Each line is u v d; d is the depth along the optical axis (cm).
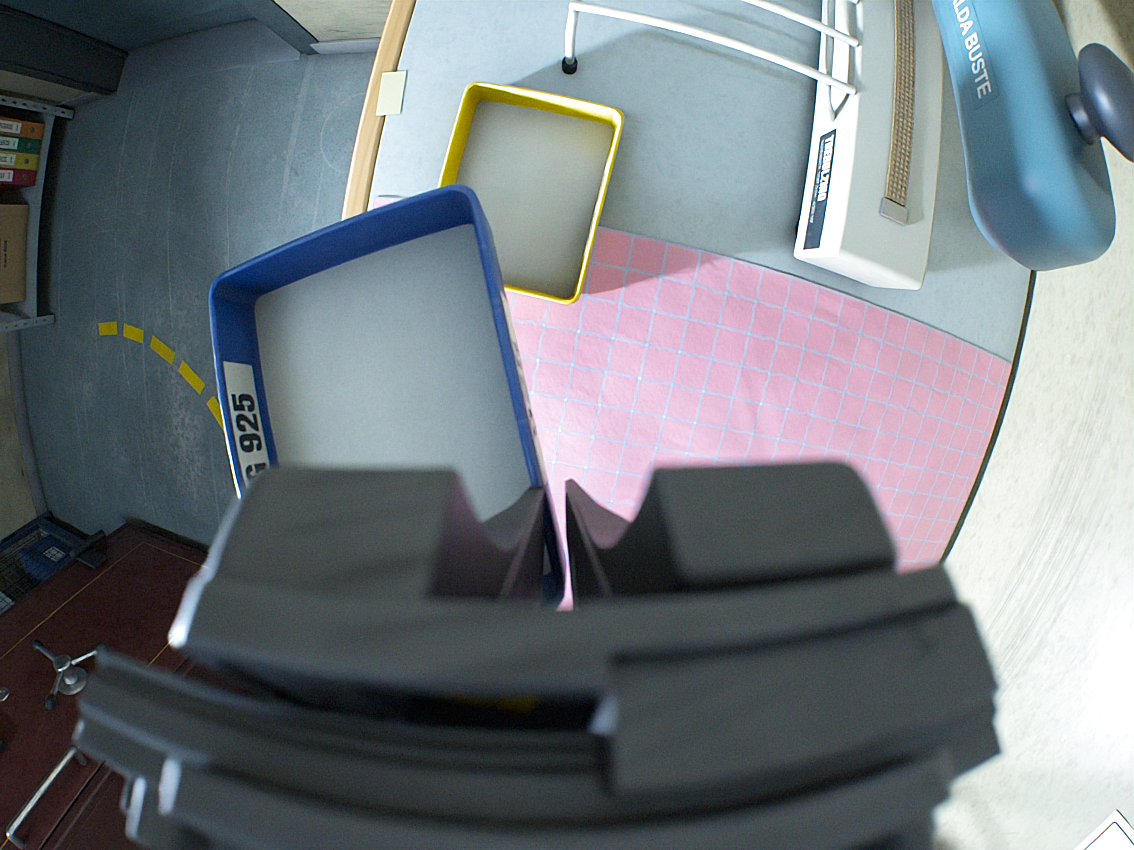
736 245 29.9
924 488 35.5
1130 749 10.5
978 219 13.7
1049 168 8.8
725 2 23.9
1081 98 7.1
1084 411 23.4
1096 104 6.2
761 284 30.6
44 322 110.5
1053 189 9.0
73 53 63.5
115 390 125.6
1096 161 8.2
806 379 32.7
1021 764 20.1
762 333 31.7
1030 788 17.9
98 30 64.1
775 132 27.2
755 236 29.7
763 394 33.1
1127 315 18.4
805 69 19.9
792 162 27.8
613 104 27.1
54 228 104.6
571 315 31.6
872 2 17.7
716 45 25.2
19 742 43.3
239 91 96.7
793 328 31.5
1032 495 28.6
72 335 118.6
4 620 67.6
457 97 26.9
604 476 35.2
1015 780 19.8
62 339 118.9
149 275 113.4
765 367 32.5
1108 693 14.7
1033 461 29.0
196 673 93.9
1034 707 21.5
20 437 125.4
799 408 33.4
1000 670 26.9
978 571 33.6
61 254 108.3
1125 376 18.9
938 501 36.0
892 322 31.1
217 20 83.4
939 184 27.2
